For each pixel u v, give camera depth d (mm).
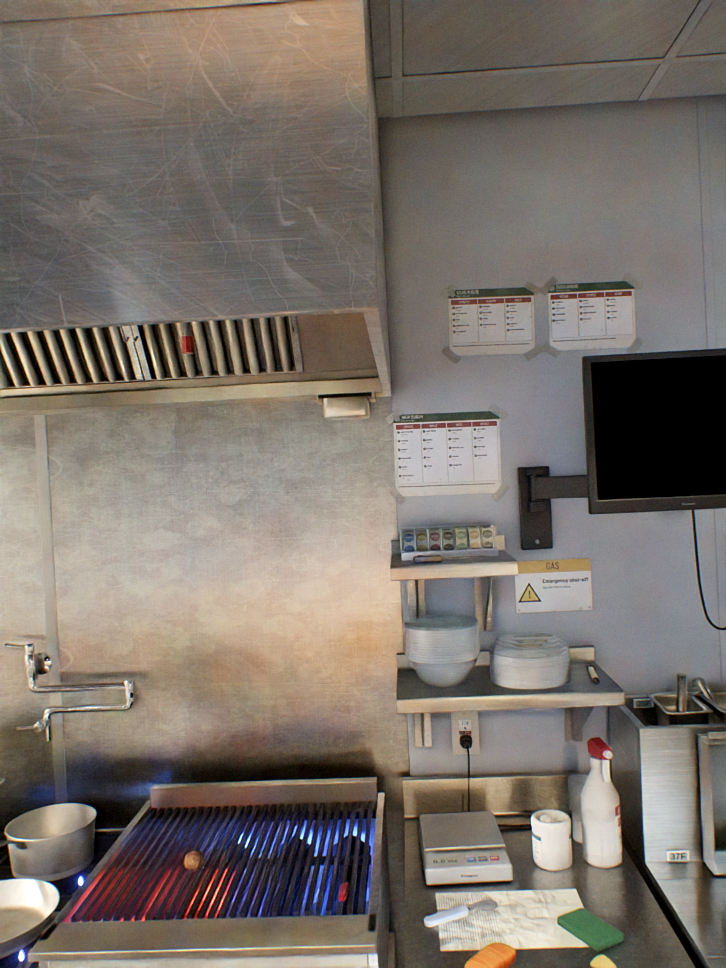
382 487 2158
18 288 1023
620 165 2117
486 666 2127
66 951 1425
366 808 2039
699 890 1702
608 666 2141
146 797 2200
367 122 1001
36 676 2140
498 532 2147
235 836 1857
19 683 2210
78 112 1016
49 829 2015
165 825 1936
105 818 2206
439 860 1800
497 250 2134
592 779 1834
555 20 1715
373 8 1638
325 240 1005
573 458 2136
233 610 2181
